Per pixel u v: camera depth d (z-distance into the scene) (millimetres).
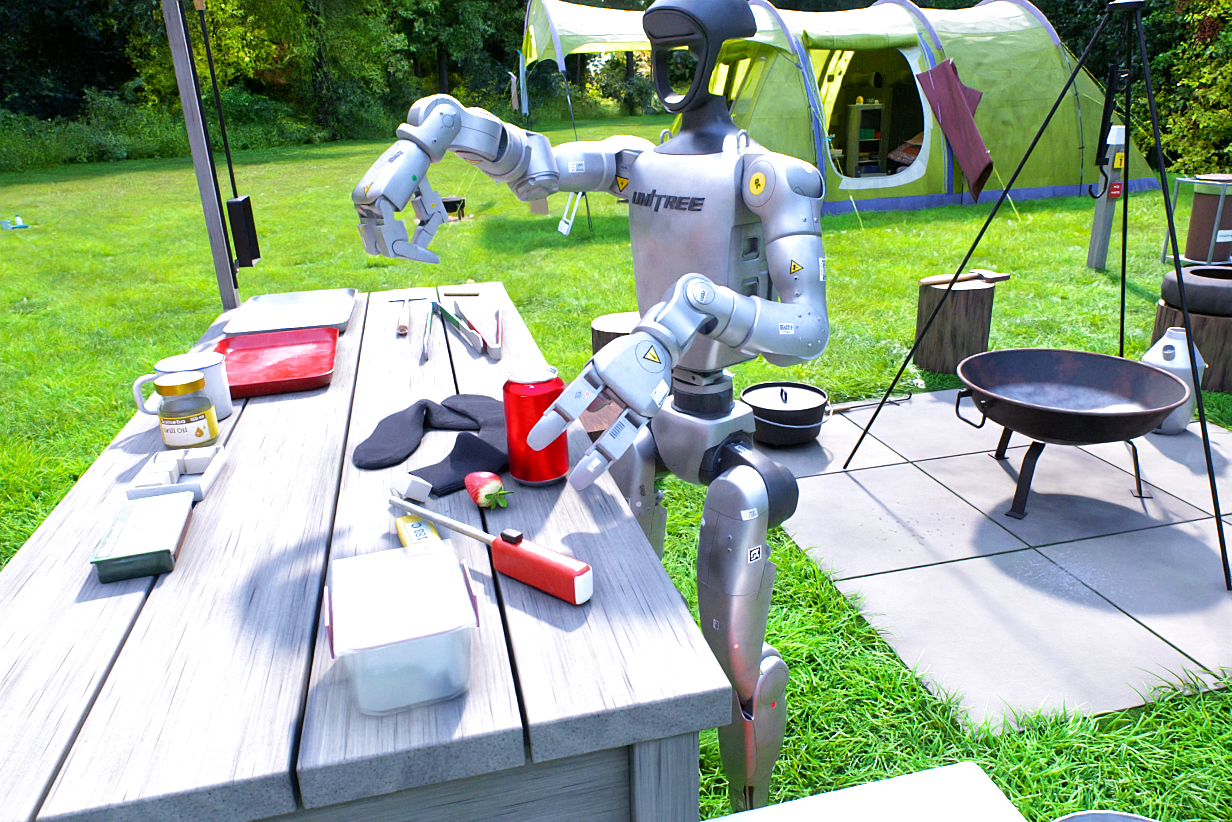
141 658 654
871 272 5512
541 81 43509
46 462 3005
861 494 2630
